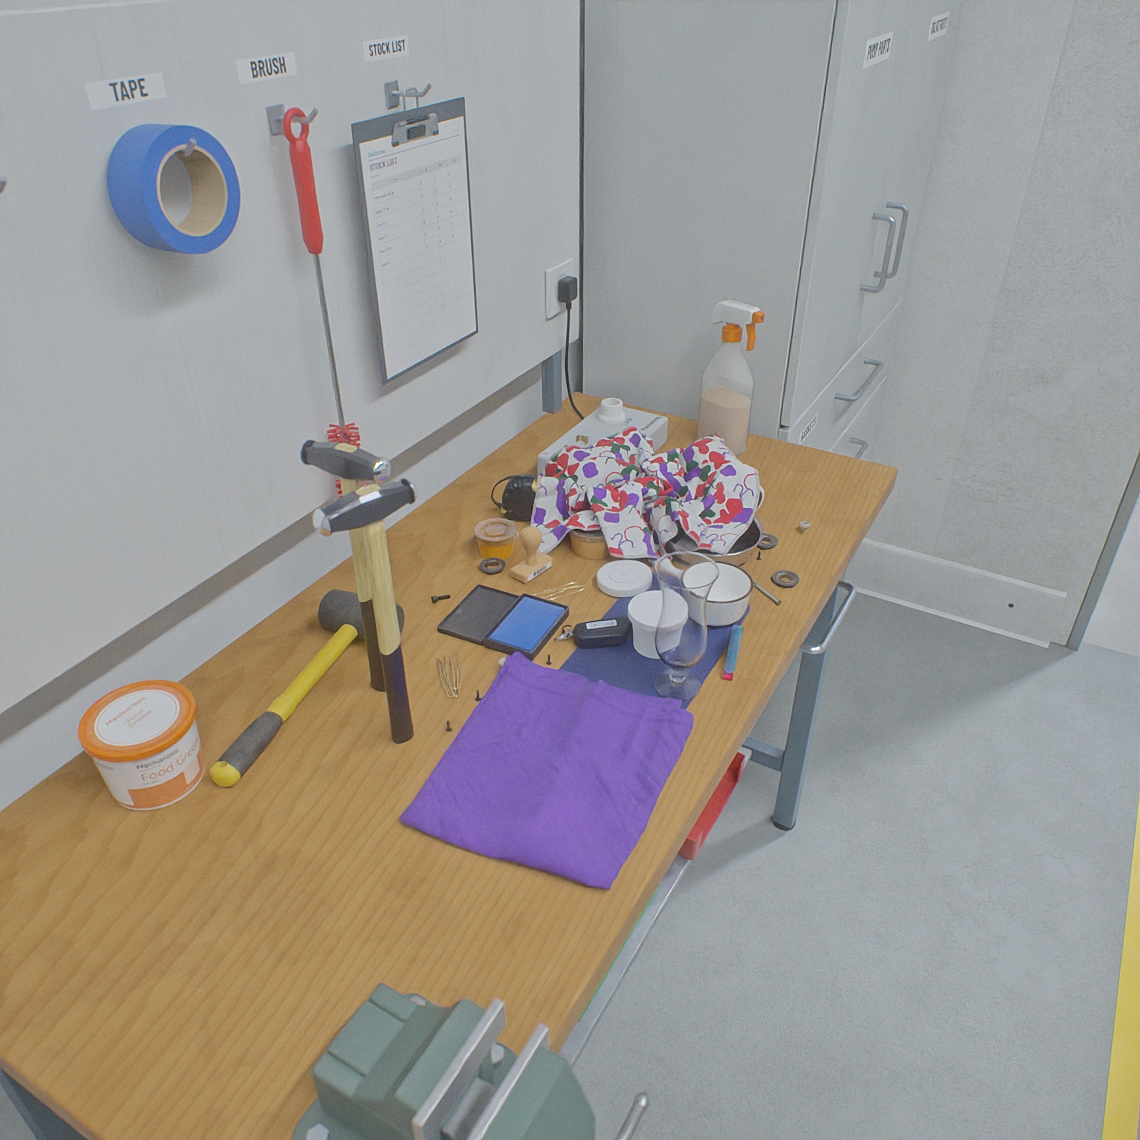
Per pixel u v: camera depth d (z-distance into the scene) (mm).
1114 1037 1716
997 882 1991
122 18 861
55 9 809
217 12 943
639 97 1571
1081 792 2194
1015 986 1799
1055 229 2140
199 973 851
